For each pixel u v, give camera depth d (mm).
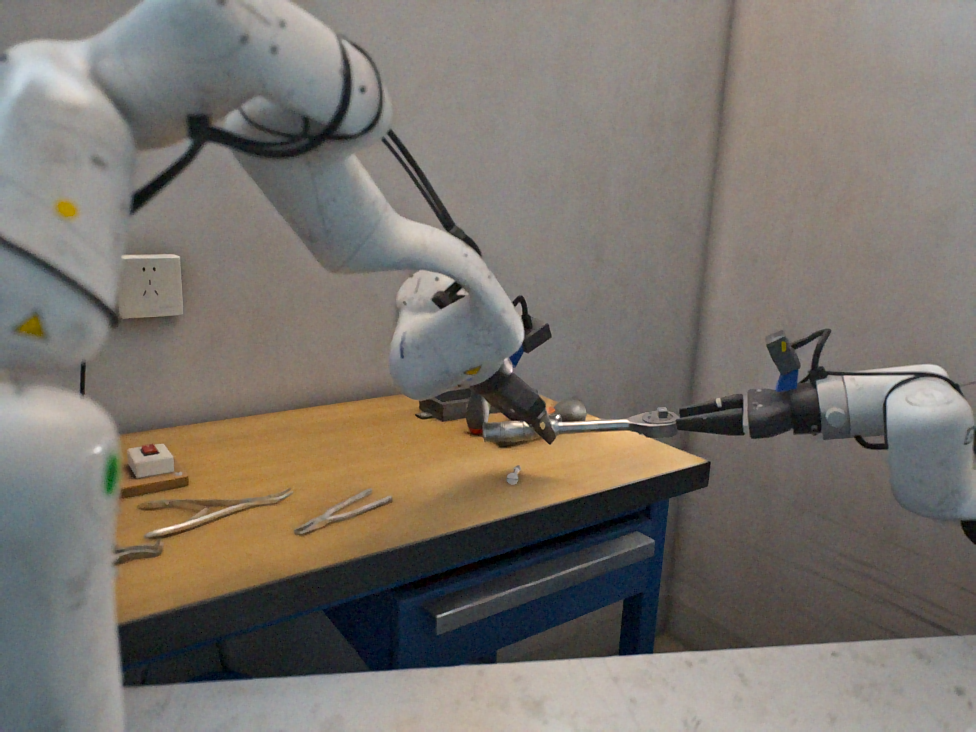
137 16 465
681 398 1835
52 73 429
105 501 383
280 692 619
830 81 1478
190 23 443
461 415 1212
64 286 390
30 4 914
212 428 1119
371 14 1167
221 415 1167
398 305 783
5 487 338
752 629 1775
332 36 540
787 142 1568
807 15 1503
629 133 1541
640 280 1657
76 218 404
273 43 479
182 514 831
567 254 1514
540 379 1546
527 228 1440
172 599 663
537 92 1384
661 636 1999
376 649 886
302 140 524
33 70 426
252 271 1146
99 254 413
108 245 421
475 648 909
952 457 713
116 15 969
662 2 1516
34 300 380
